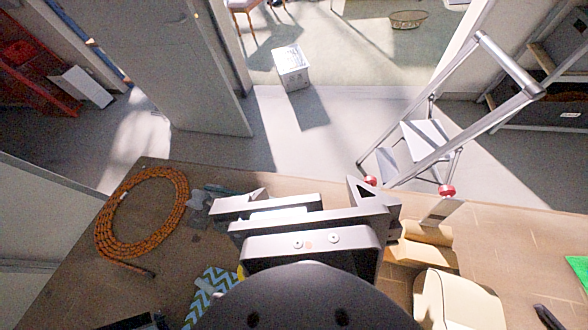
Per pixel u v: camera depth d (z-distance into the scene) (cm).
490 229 42.6
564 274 36.4
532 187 124.5
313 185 56.0
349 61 233.6
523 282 36.9
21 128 289.1
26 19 210.6
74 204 138.6
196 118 188.2
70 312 48.5
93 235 59.8
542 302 35.0
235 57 196.9
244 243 11.8
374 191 15.4
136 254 52.8
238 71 205.5
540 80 139.2
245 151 184.3
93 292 50.3
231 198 14.8
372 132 170.6
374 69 217.3
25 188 114.9
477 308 27.4
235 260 48.5
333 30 281.9
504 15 119.5
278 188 57.5
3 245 109.1
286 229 11.8
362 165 154.8
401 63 214.9
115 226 60.2
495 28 125.9
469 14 132.3
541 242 39.7
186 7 99.7
